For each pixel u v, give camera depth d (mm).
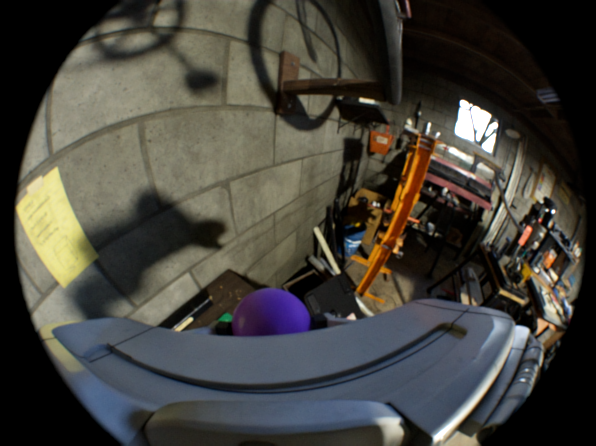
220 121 317
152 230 265
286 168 634
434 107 1363
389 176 2255
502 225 1199
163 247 301
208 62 202
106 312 152
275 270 893
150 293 281
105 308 151
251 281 712
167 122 211
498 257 536
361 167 1989
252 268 685
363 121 1365
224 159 379
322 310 910
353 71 774
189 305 387
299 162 698
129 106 125
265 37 254
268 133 471
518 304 286
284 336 63
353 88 306
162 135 215
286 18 243
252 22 191
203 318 368
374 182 2435
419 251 1869
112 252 179
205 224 401
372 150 1840
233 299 442
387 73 190
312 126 665
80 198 96
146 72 112
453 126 1324
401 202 831
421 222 2025
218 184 399
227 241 505
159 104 176
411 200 790
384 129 1954
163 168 248
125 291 211
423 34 479
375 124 1874
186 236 356
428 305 64
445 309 51
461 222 1793
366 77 1022
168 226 301
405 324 53
